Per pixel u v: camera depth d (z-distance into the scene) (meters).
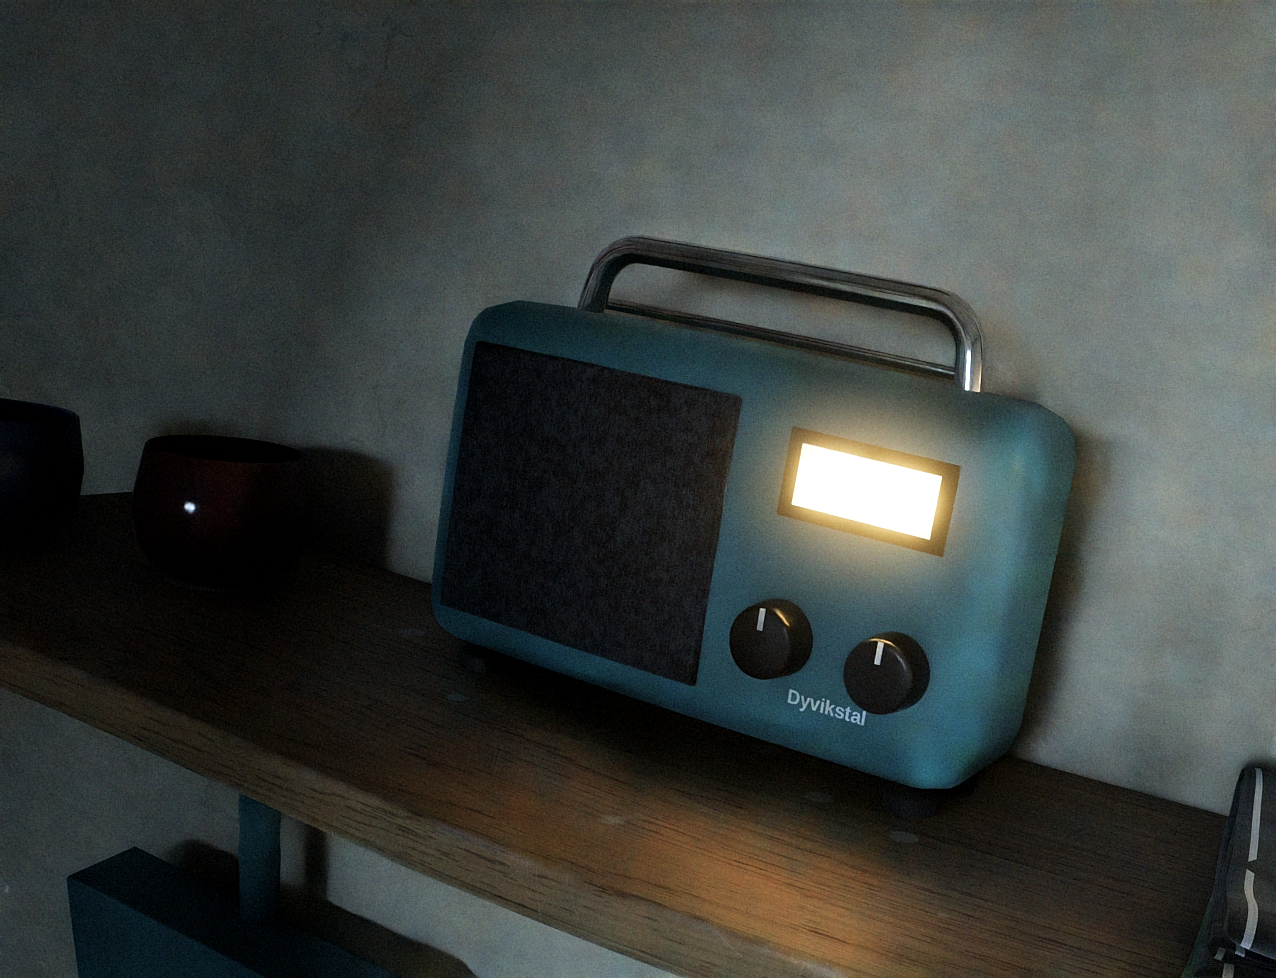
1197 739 0.573
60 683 0.386
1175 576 0.563
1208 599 0.563
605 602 0.472
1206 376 0.548
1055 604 0.573
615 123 0.568
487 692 0.487
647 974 0.636
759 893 0.383
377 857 0.655
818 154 0.556
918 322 0.562
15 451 0.468
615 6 0.559
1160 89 0.531
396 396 0.608
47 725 0.690
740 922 0.361
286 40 0.588
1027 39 0.535
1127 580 0.567
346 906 0.665
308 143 0.595
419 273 0.596
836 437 0.446
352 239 0.599
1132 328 0.549
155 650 0.423
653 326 0.474
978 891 0.428
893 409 0.444
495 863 0.362
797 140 0.557
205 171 0.608
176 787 0.676
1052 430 0.474
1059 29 0.533
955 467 0.440
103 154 0.618
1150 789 0.580
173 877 0.617
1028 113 0.540
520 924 0.645
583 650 0.477
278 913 0.617
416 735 0.424
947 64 0.542
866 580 0.453
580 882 0.359
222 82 0.598
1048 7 0.532
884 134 0.551
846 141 0.554
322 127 0.593
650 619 0.469
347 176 0.594
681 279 0.575
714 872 0.389
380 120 0.587
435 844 0.365
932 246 0.556
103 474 0.651
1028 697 0.582
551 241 0.582
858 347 0.516
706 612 0.466
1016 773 0.561
